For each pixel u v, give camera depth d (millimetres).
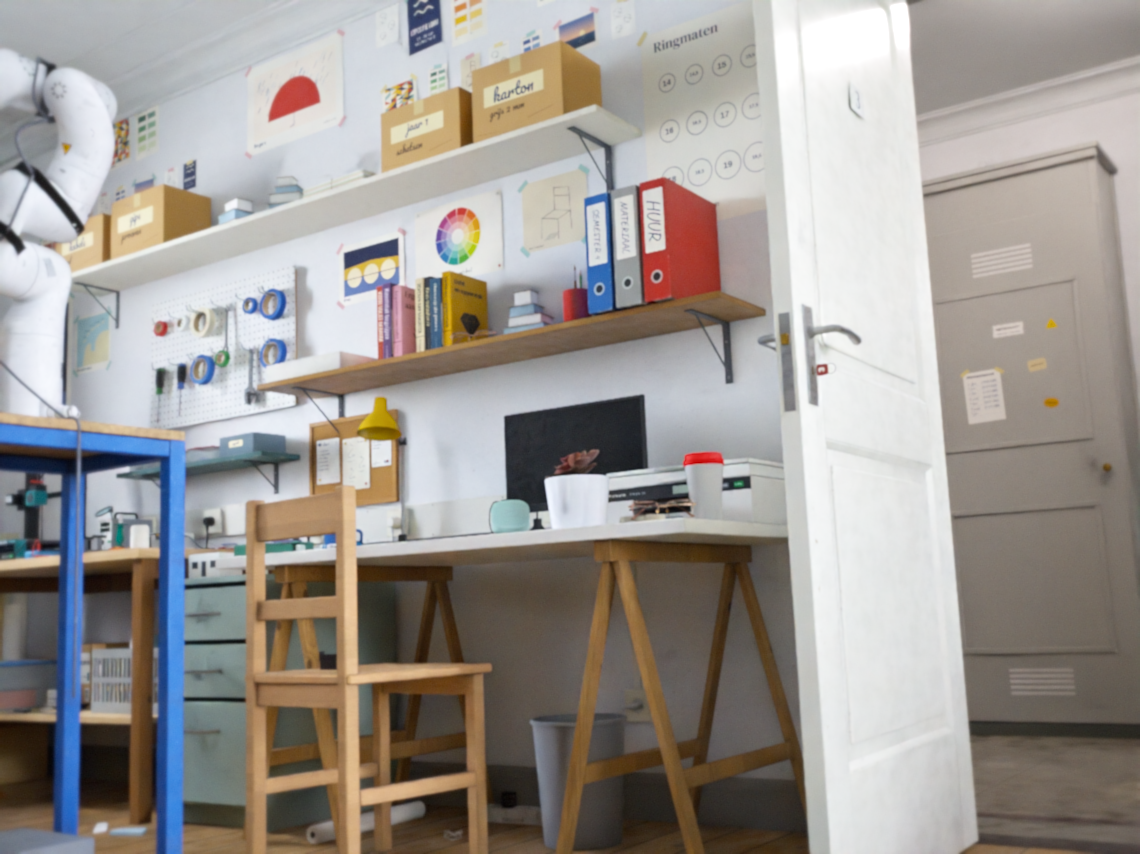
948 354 5071
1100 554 4649
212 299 4488
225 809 3427
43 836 1891
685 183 3381
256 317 4335
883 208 2712
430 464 3821
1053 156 4907
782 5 2299
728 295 3026
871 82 2746
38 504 4435
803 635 2096
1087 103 5219
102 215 4578
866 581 2341
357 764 2522
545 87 3411
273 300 4292
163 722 1930
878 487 2464
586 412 3312
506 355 3561
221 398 4402
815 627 2086
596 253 3173
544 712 3477
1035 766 3930
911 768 2419
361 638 3668
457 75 3922
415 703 3615
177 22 4395
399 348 3667
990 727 4825
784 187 2205
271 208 4105
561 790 2889
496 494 3657
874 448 2454
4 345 1948
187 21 4391
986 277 5012
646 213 3095
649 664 2524
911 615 2548
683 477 2834
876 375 2554
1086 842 2705
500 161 3630
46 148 5260
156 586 4425
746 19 3320
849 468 2351
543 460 3379
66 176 1954
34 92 1959
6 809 3914
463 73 3905
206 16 4361
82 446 1863
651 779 3241
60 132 1949
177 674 1947
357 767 2521
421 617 3779
